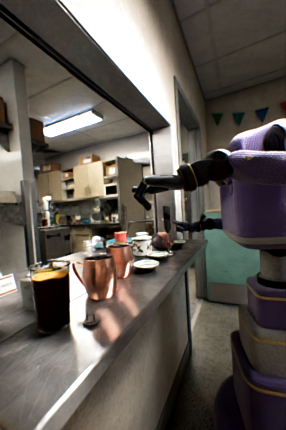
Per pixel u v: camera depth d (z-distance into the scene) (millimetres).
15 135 1980
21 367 306
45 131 3435
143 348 880
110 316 433
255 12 1628
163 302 1115
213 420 1080
